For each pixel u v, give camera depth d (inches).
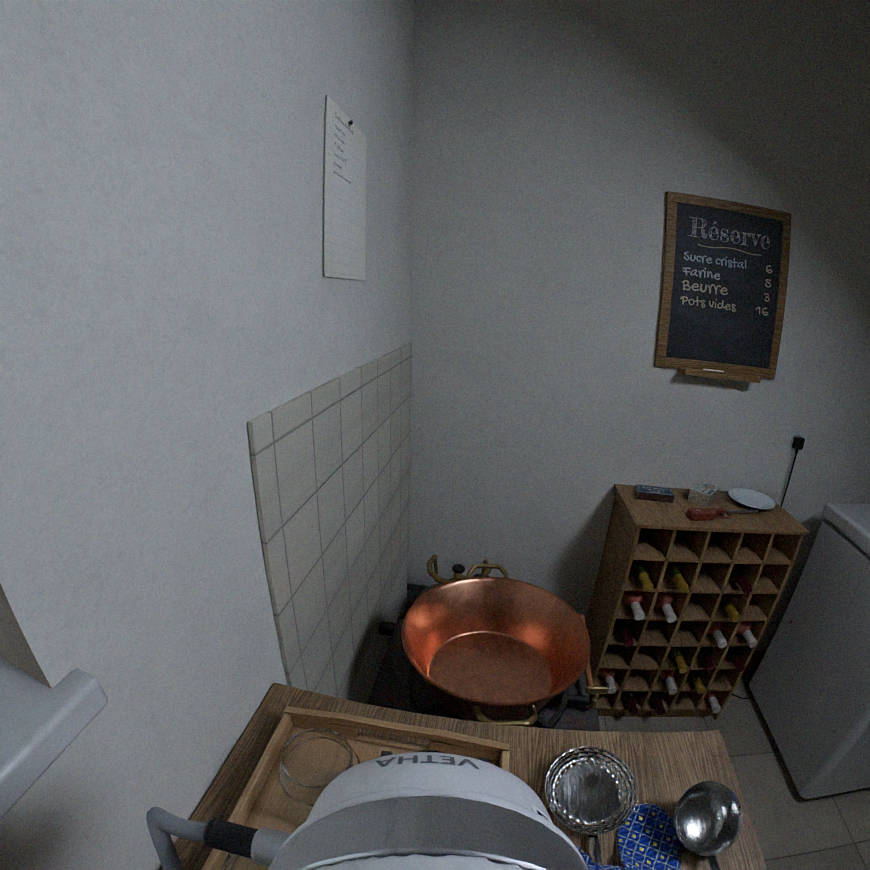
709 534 41.83
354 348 33.21
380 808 2.78
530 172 44.23
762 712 46.69
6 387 8.01
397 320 45.94
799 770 35.02
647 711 51.64
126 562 12.30
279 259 20.57
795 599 45.99
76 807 8.82
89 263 9.96
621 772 16.01
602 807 14.87
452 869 1.99
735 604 45.50
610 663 49.88
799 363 43.30
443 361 53.06
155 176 11.67
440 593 38.97
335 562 31.38
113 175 10.04
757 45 32.37
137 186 11.04
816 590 41.98
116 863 9.67
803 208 37.66
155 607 13.61
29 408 8.72
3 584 7.93
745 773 39.81
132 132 10.24
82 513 10.57
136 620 12.63
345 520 33.08
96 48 7.93
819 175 35.72
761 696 48.11
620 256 45.03
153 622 13.46
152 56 9.93
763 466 48.05
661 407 49.09
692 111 37.63
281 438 22.06
